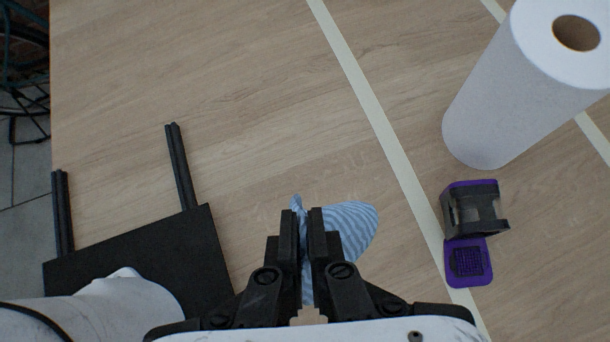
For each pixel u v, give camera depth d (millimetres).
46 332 217
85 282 429
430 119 499
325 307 117
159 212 484
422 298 415
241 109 531
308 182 481
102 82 579
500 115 340
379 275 430
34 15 1156
